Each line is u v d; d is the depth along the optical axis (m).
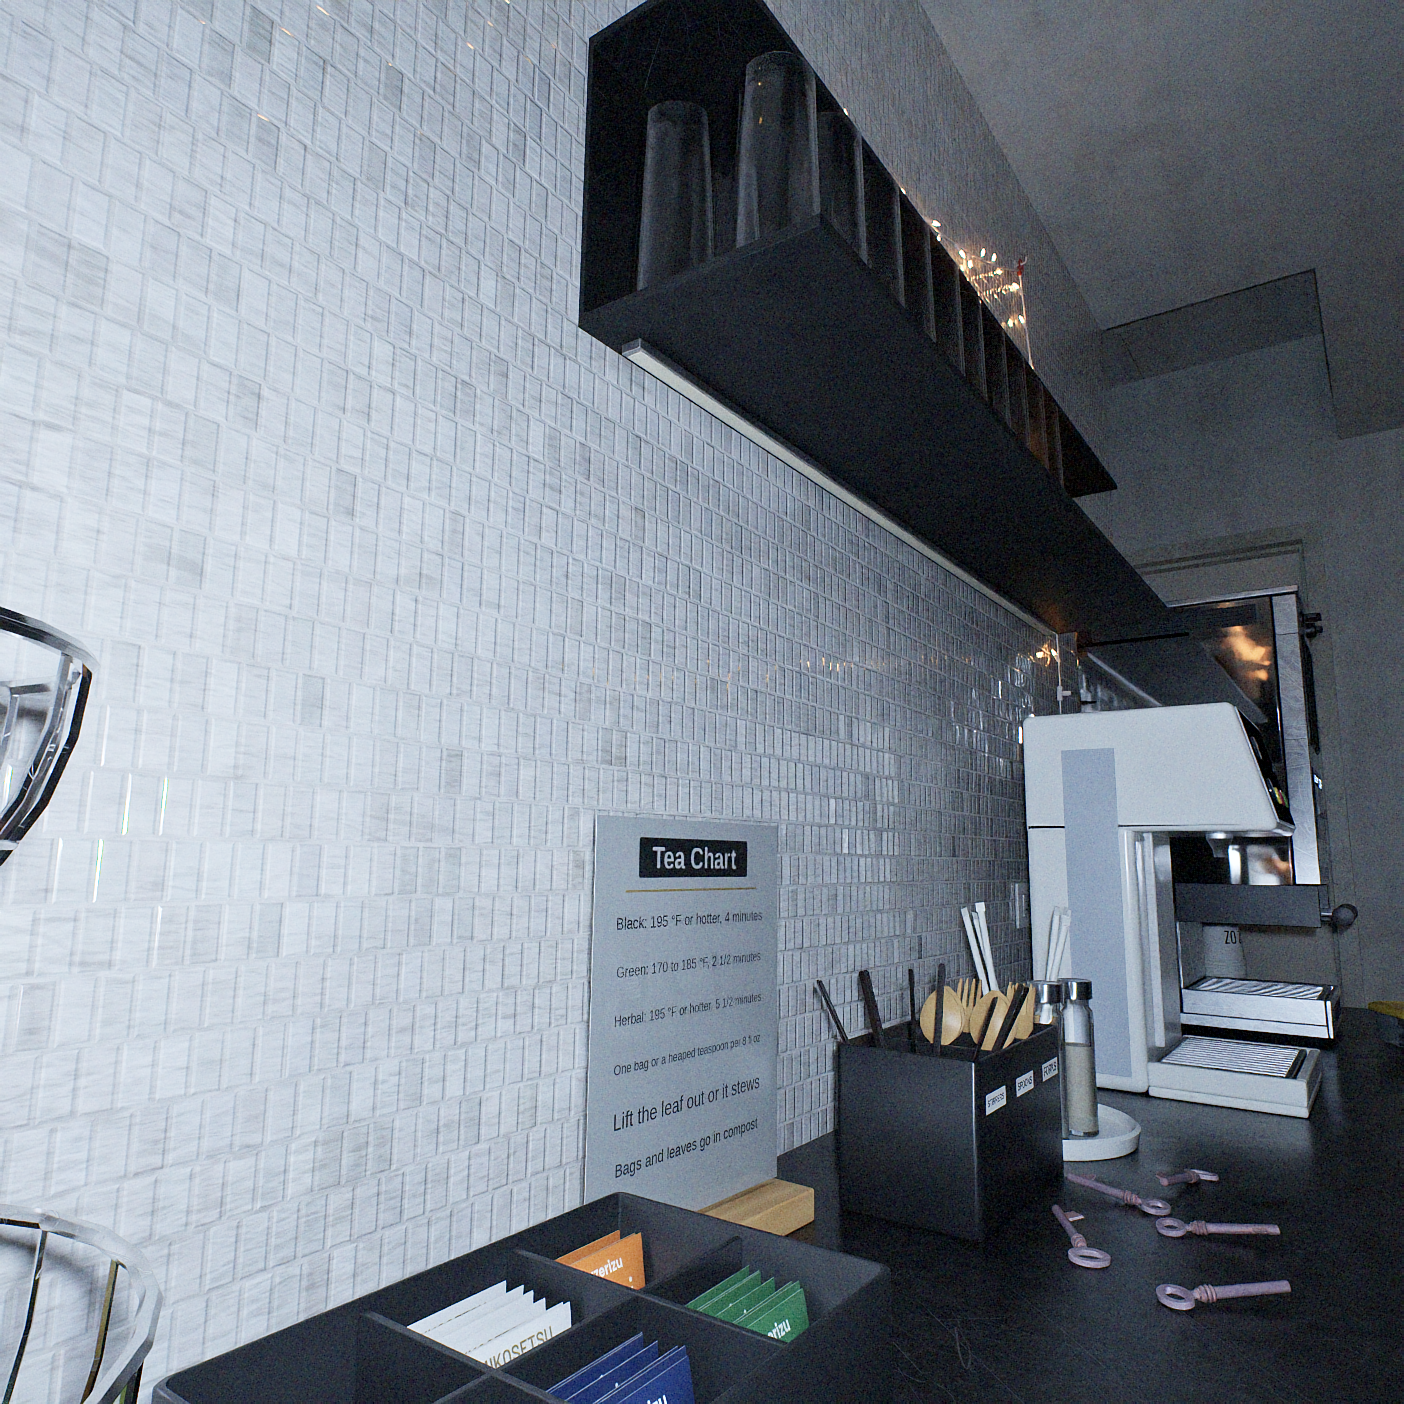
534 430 0.717
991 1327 0.575
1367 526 2.942
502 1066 0.642
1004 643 1.583
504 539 0.683
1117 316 2.356
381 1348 0.382
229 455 0.521
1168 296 2.270
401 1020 0.581
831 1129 0.991
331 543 0.568
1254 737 1.235
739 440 0.954
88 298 0.469
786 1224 0.712
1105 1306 0.605
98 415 0.469
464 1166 0.610
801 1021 0.960
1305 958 2.961
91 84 0.479
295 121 0.572
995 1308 0.600
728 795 0.887
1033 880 1.270
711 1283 0.455
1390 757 2.829
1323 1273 0.659
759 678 0.949
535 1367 0.363
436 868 0.611
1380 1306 0.610
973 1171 0.709
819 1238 0.707
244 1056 0.501
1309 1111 1.072
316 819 0.546
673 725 0.827
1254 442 3.158
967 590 1.459
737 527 0.938
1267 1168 0.887
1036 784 1.284
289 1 0.575
